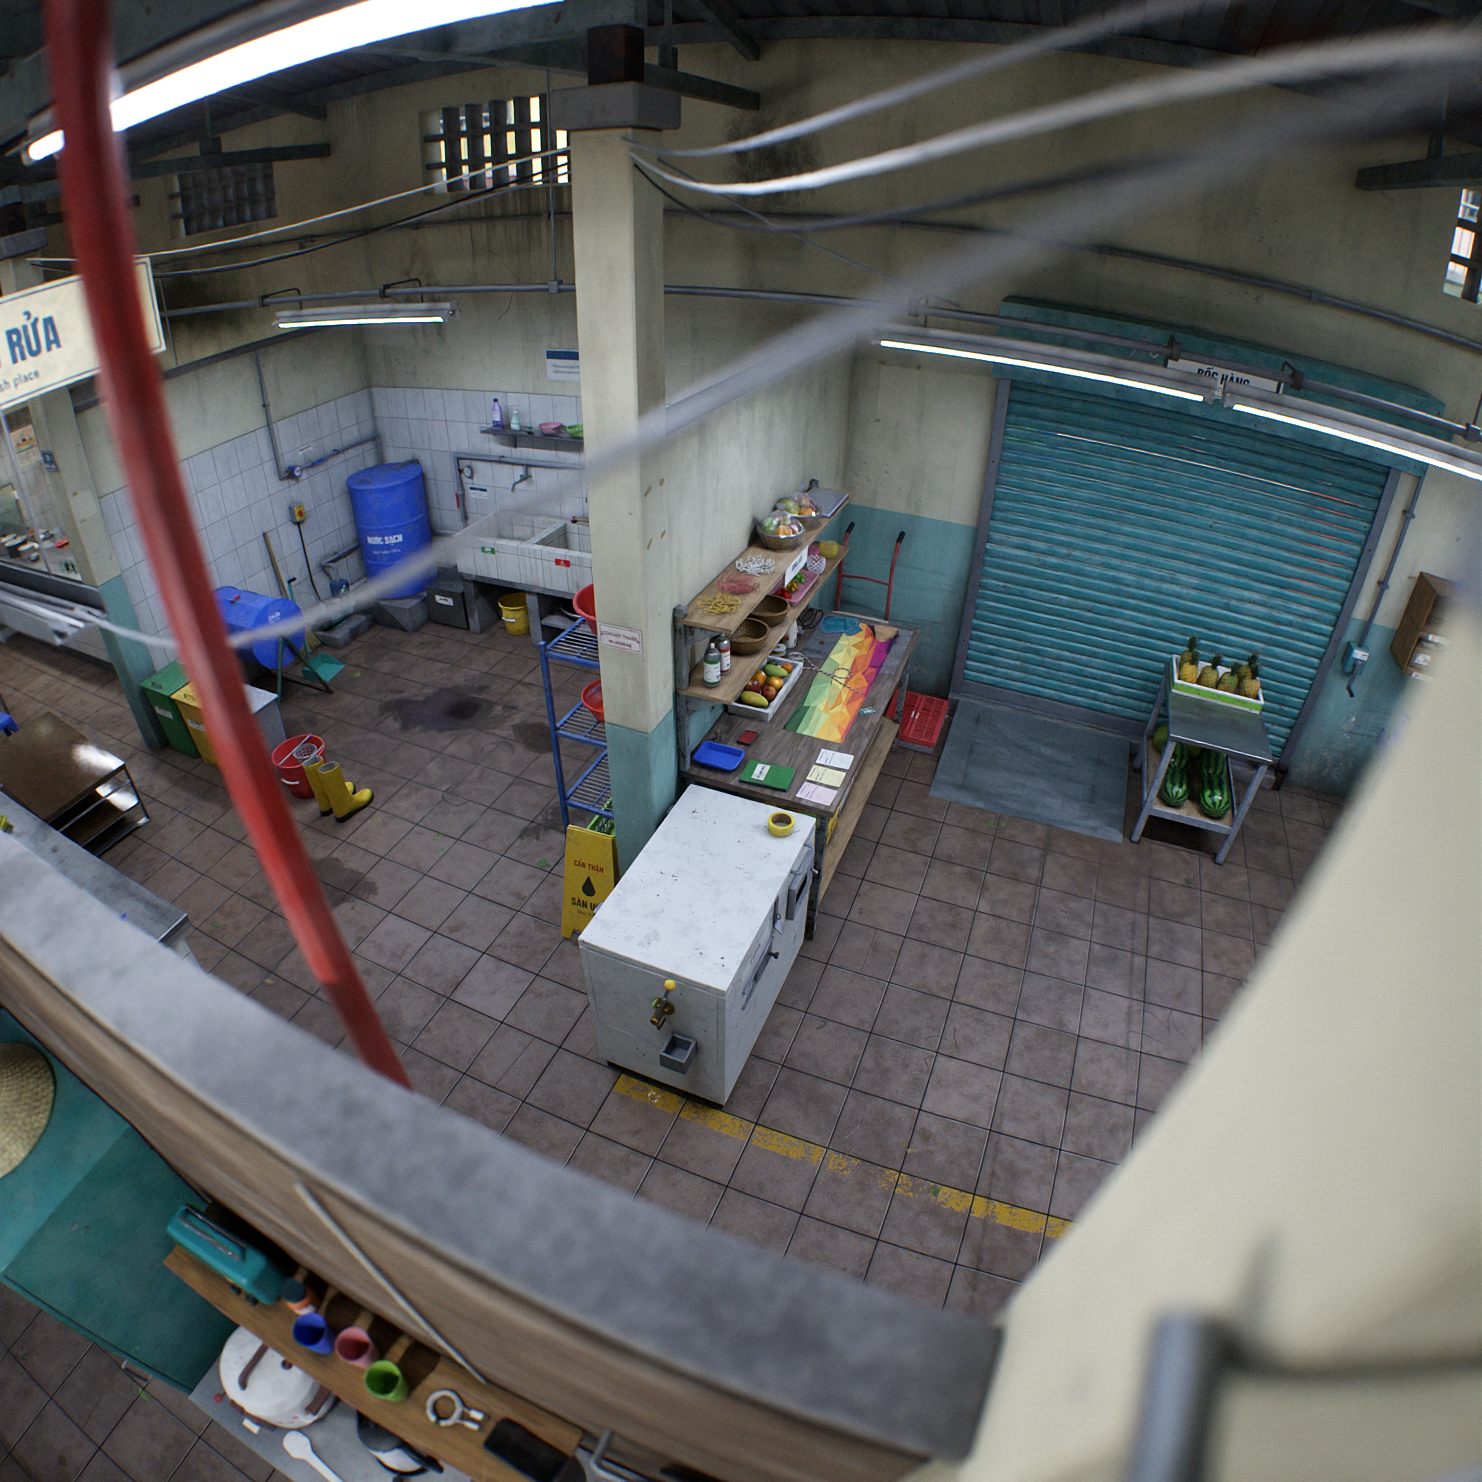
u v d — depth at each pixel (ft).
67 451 12.686
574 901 12.624
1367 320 11.115
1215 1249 0.962
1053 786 16.021
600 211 6.943
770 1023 11.771
